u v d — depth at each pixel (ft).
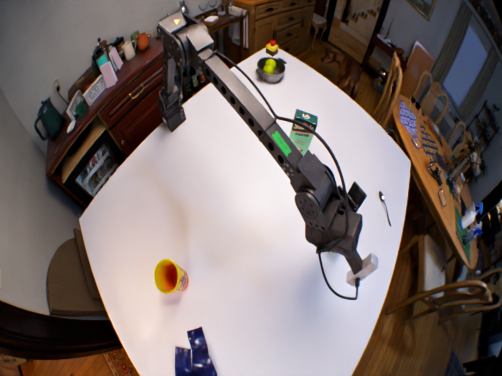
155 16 3.567
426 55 4.386
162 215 2.026
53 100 2.176
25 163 1.445
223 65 1.051
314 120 1.908
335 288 1.697
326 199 0.962
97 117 3.024
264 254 1.875
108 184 2.181
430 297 2.163
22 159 1.344
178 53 1.032
